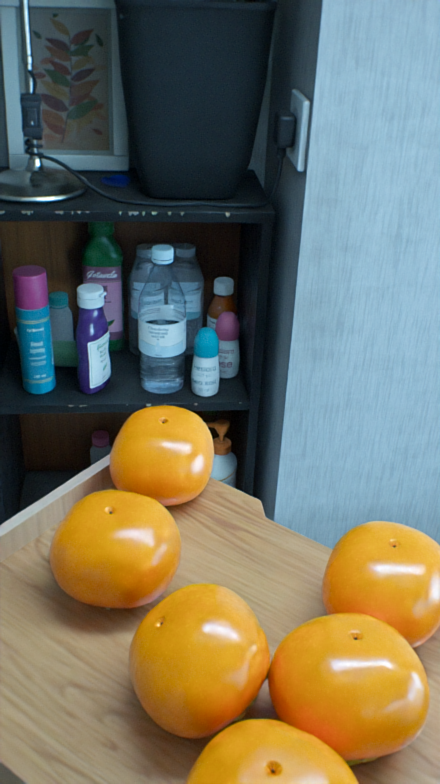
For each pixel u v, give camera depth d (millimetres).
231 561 503
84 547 431
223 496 563
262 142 1203
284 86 1044
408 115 885
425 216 952
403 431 1121
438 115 889
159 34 900
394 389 1081
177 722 356
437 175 926
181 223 1235
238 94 951
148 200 1036
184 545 515
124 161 1151
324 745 326
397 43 842
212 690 353
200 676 353
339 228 949
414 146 905
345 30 830
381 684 351
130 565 427
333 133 887
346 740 347
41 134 998
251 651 365
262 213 1014
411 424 1116
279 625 457
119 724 393
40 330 1109
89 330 1112
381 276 989
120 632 447
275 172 1126
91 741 384
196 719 354
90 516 443
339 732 346
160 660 361
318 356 1040
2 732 386
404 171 920
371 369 1060
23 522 500
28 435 1411
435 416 1113
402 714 351
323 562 506
